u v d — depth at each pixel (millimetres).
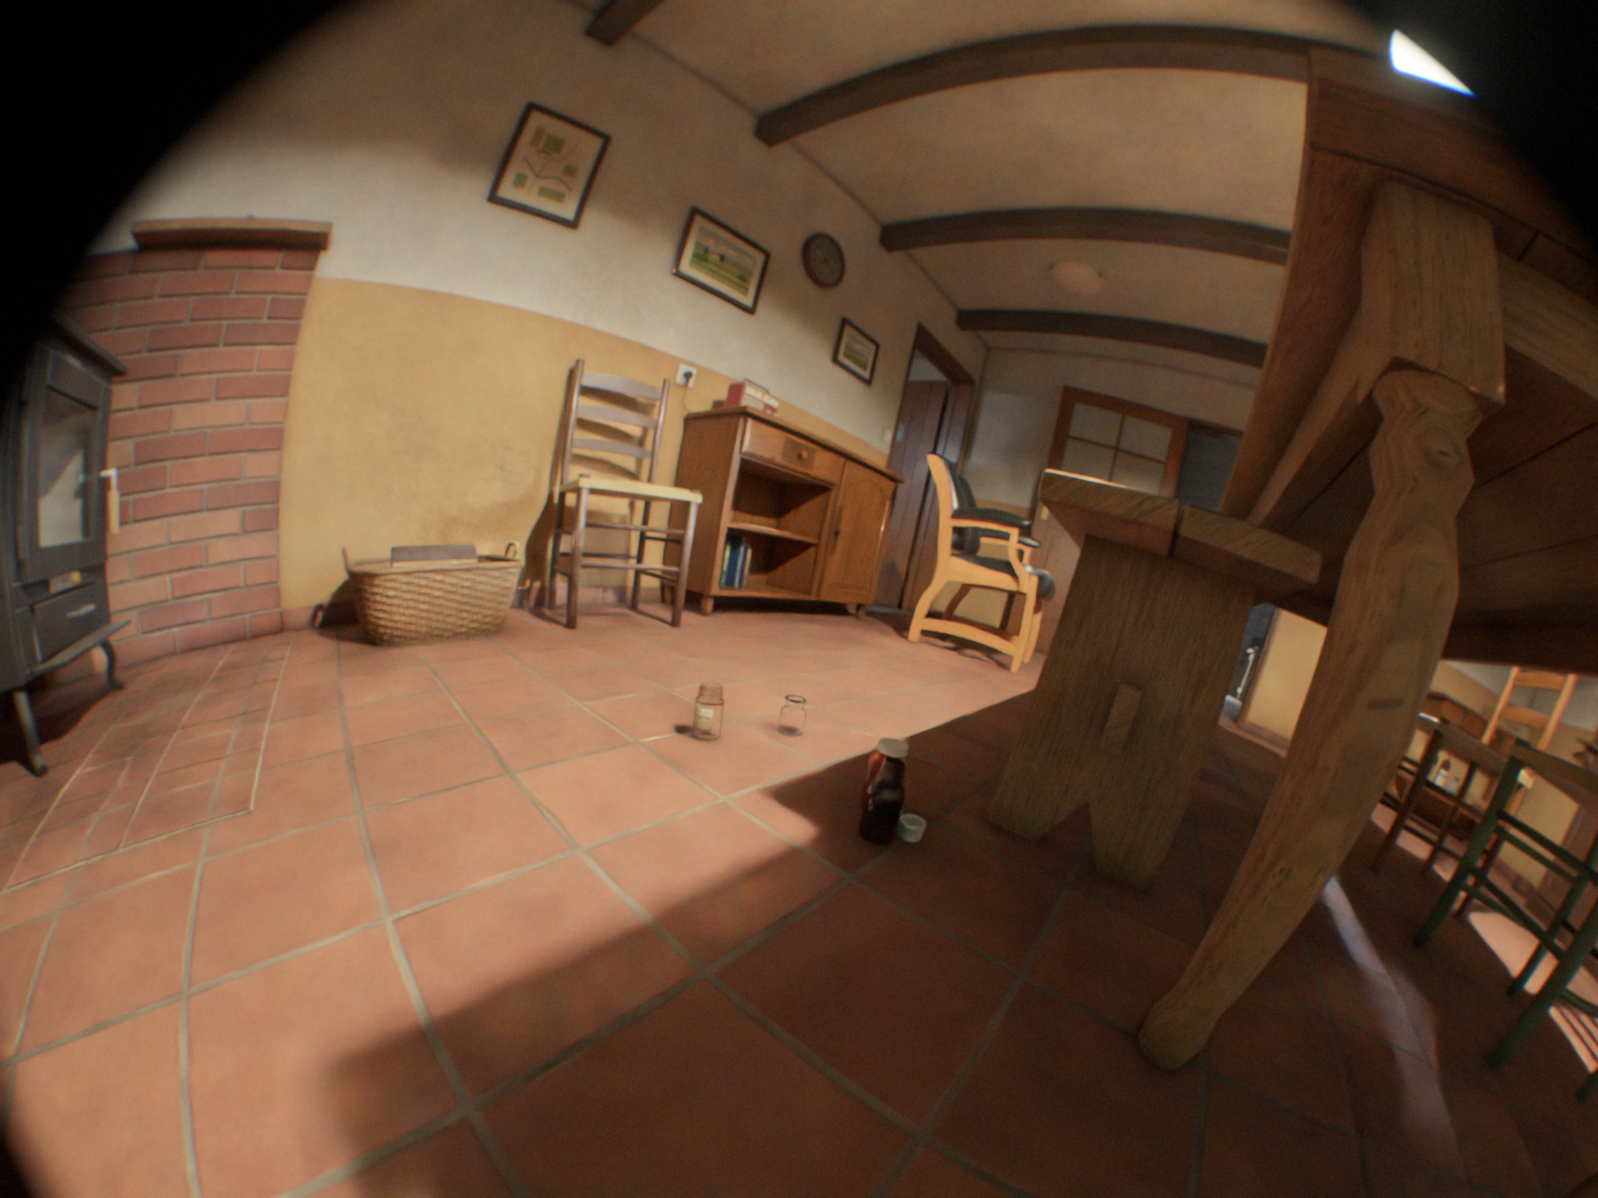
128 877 164
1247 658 6558
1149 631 525
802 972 385
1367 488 468
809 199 1435
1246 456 620
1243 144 520
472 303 858
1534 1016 217
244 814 313
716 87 794
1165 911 563
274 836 312
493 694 764
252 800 332
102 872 142
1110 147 831
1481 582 434
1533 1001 227
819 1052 317
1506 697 670
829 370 2118
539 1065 250
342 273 501
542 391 1205
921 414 3445
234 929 211
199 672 528
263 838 302
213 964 177
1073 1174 244
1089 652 574
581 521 1188
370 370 742
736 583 2045
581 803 532
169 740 332
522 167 649
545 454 1333
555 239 906
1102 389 2741
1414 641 169
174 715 381
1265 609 6257
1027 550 2429
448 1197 154
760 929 420
